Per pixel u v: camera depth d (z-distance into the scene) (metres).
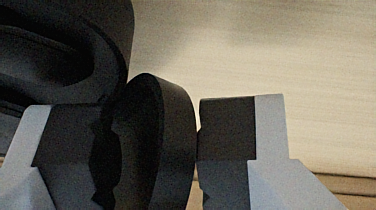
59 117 0.100
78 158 0.092
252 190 0.090
